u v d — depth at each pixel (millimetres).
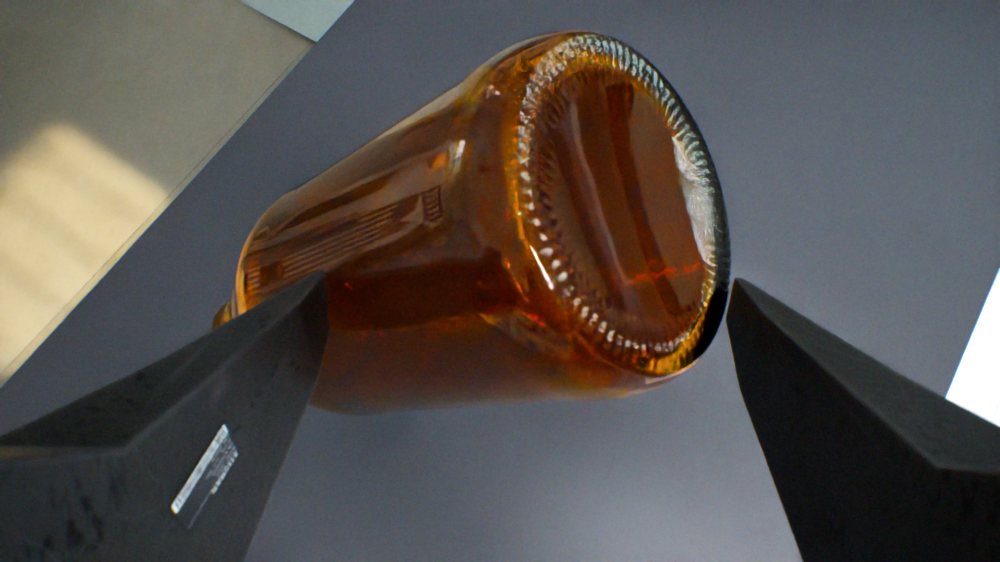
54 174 1344
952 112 361
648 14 399
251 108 1381
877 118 362
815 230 339
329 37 405
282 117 385
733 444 302
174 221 362
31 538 63
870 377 90
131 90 1415
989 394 304
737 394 310
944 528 72
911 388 87
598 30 396
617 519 292
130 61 1445
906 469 77
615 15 400
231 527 97
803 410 98
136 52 1454
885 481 81
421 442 310
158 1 1507
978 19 383
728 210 346
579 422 309
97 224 1295
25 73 1447
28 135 1384
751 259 335
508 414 312
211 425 89
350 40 404
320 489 304
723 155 359
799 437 100
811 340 100
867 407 83
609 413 310
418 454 308
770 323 107
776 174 353
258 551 296
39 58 1461
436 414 314
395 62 395
